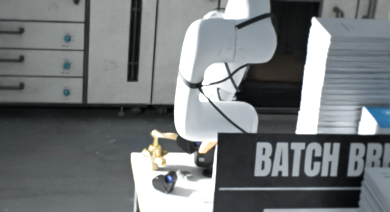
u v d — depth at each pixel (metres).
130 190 3.669
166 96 4.300
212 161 1.990
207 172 1.987
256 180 1.474
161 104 4.347
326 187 1.500
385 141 1.496
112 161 3.898
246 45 1.512
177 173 1.974
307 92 2.019
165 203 1.853
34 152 3.911
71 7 4.027
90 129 4.184
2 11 3.979
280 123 4.448
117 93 4.248
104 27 4.095
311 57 1.987
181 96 1.591
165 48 4.192
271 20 1.580
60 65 4.137
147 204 1.842
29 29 4.037
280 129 4.380
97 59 4.156
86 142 4.051
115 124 4.261
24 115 4.264
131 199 3.599
